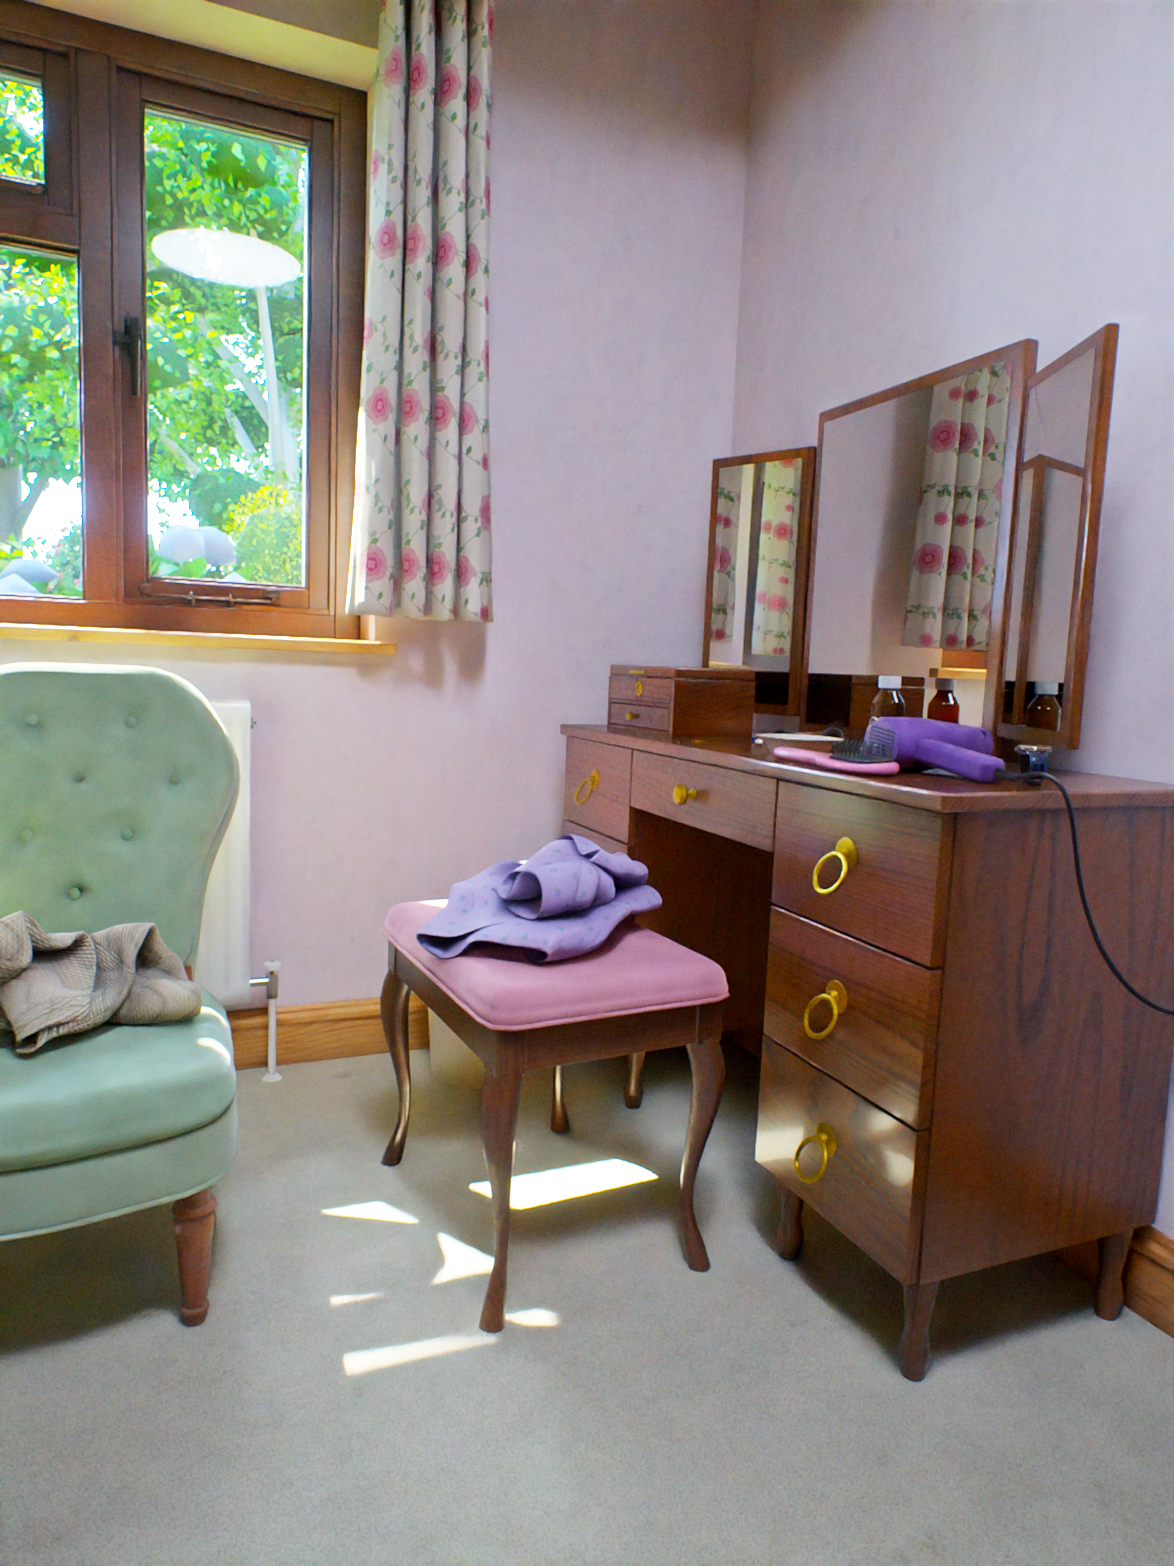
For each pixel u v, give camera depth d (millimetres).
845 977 1243
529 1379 1175
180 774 1598
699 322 2237
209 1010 1411
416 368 1824
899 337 1781
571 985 1255
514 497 2116
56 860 1514
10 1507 973
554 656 2195
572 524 2175
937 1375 1209
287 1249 1413
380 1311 1287
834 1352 1243
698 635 2330
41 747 1532
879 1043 1185
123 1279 1331
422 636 2074
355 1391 1145
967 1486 1044
